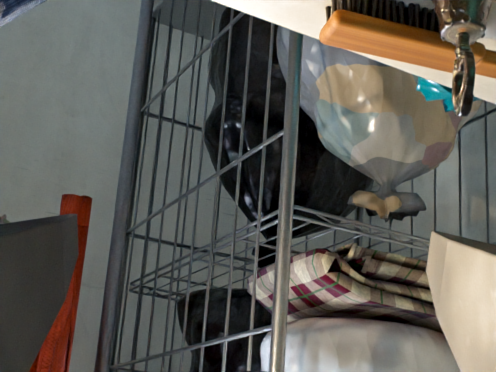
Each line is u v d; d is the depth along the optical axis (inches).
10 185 74.77
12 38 78.32
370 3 27.04
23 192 75.19
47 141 77.48
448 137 64.43
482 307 6.29
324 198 75.13
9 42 78.08
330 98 62.07
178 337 78.98
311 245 88.95
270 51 56.65
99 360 62.75
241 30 76.33
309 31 29.33
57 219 7.02
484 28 24.60
